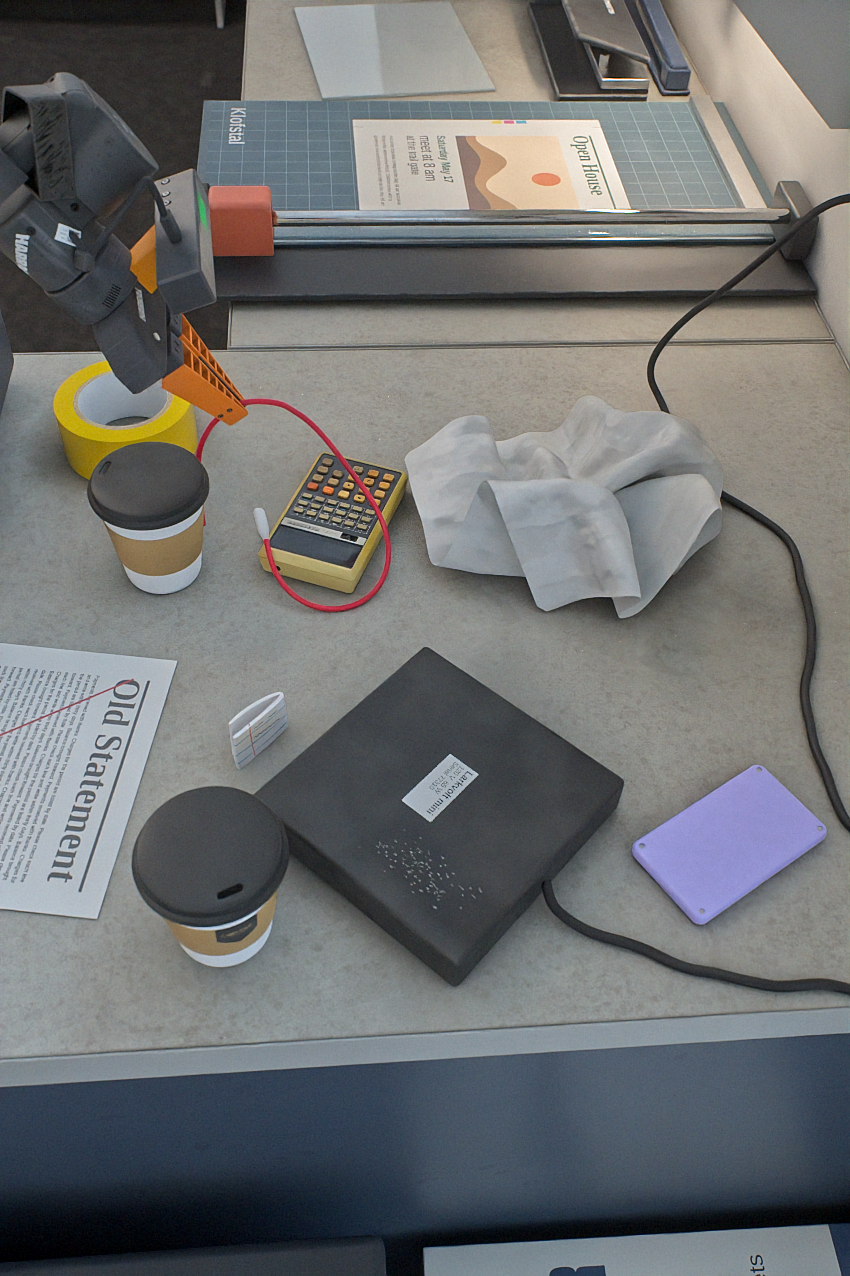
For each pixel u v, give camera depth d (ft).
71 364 3.658
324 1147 2.769
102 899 2.458
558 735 2.642
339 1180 2.979
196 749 2.722
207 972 2.366
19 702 2.786
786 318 3.980
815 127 4.025
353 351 3.760
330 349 3.763
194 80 11.580
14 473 3.318
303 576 3.059
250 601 3.033
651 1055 2.474
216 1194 2.987
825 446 3.539
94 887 2.475
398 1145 2.801
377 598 3.058
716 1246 3.396
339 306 3.922
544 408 3.607
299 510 3.140
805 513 3.339
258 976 2.365
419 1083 2.493
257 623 2.984
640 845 2.558
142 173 2.353
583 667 2.931
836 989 2.378
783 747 2.793
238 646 2.932
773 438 3.555
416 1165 2.933
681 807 2.670
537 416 3.579
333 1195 3.076
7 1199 2.882
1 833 2.552
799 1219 3.678
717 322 3.948
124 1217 3.079
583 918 2.477
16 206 2.328
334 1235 3.384
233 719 2.631
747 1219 3.625
